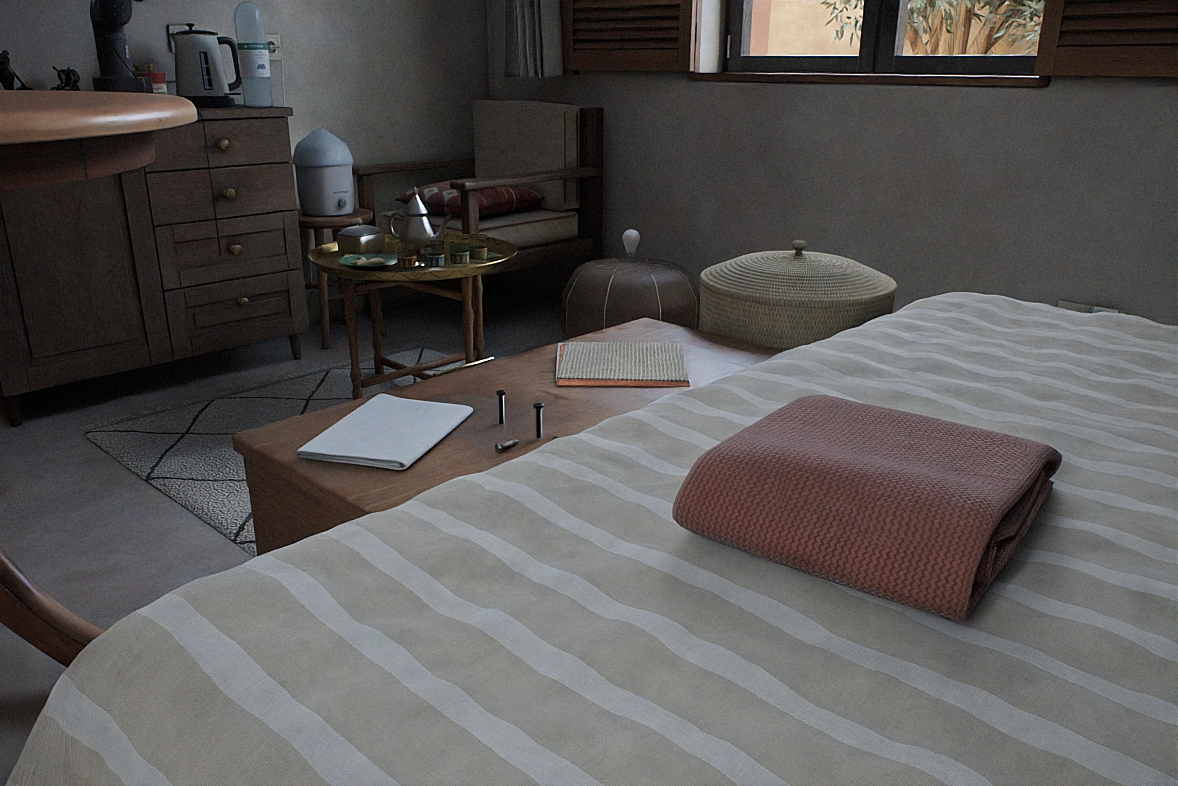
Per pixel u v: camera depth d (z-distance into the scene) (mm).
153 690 670
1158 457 1052
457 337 3425
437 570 817
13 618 1464
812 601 772
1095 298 2511
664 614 748
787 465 844
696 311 3137
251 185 2853
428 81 3704
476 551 845
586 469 1015
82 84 2813
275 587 764
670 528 903
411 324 3592
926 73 2881
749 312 1810
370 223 3554
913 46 4945
